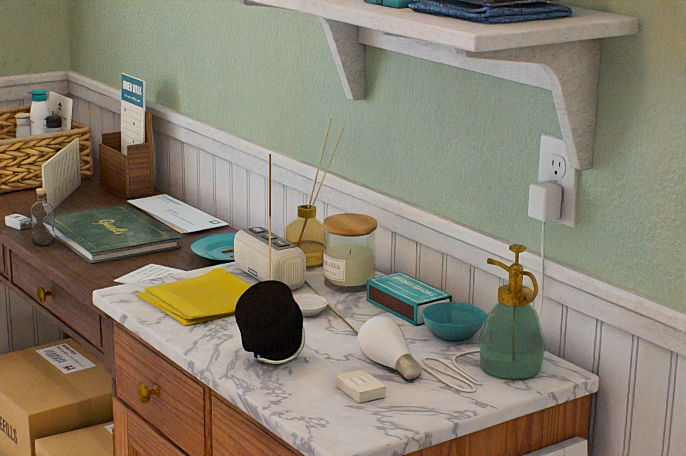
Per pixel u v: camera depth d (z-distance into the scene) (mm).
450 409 1564
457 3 1554
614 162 1620
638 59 1560
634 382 1654
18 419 2664
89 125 2954
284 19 2199
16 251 2313
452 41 1436
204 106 2485
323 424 1521
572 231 1703
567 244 1715
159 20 2582
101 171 2652
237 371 1663
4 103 2919
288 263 1921
